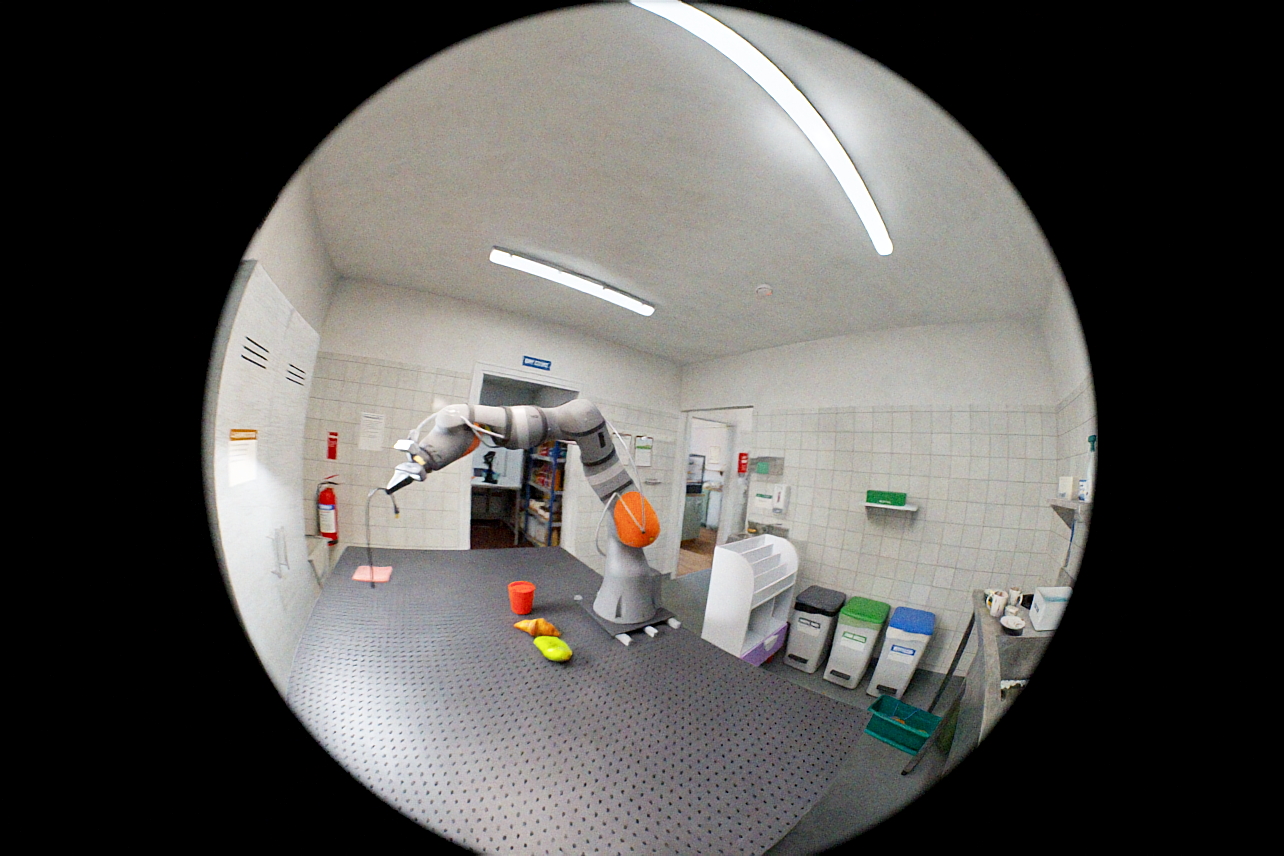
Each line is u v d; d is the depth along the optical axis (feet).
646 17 0.767
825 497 7.188
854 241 3.635
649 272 5.689
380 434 5.791
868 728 3.241
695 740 1.609
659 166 2.986
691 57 1.306
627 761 1.377
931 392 5.252
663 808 0.967
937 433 5.102
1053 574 1.818
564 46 1.109
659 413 11.208
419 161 2.303
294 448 2.368
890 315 5.447
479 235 4.348
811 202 3.129
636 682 2.316
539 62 1.280
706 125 2.240
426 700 1.465
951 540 4.546
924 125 1.066
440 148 2.207
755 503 8.822
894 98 0.951
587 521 9.491
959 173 1.390
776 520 8.222
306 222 2.049
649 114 2.152
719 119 2.122
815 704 1.878
